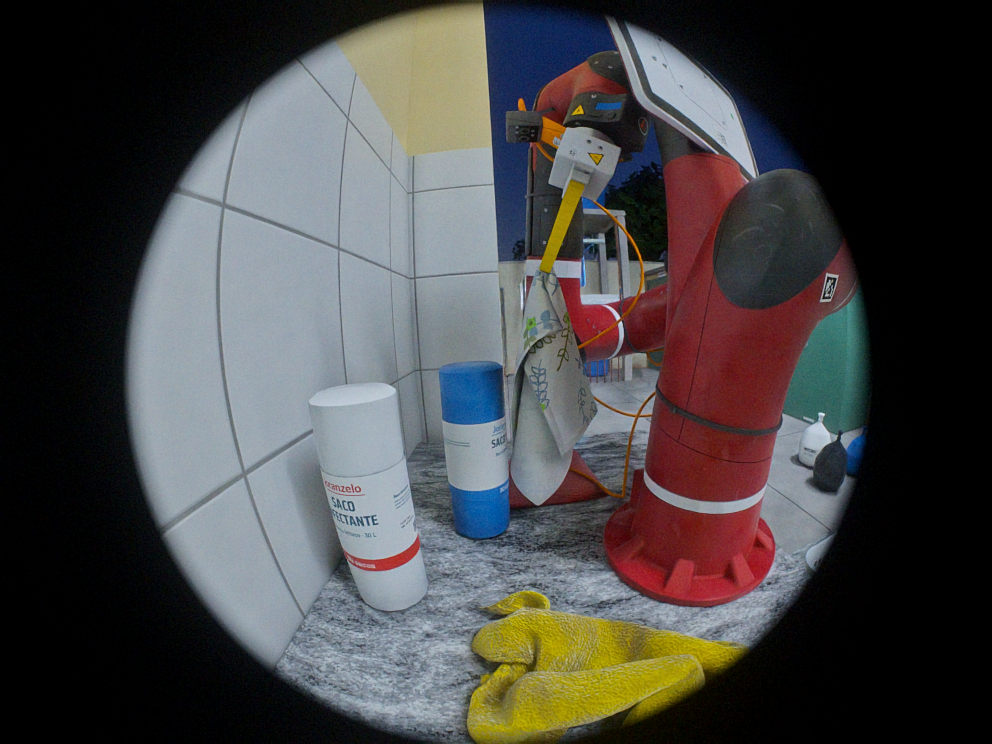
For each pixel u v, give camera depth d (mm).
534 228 458
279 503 224
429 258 665
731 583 204
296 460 260
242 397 196
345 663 166
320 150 277
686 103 178
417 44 568
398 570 230
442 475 524
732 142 223
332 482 211
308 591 231
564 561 301
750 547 228
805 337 165
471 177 634
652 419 286
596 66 266
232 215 169
